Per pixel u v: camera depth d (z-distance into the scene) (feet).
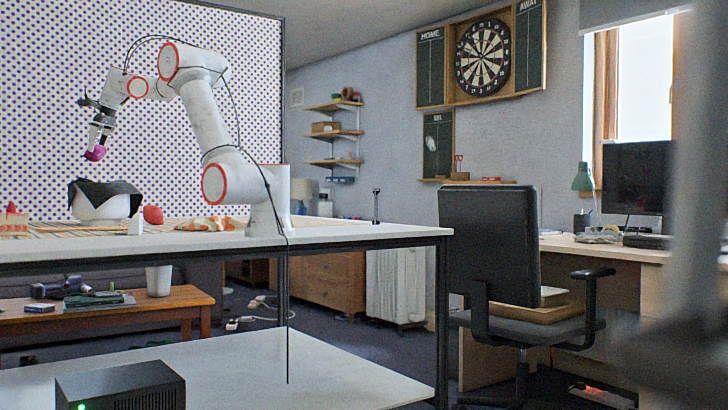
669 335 1.116
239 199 5.206
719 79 1.175
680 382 0.901
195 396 6.656
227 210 9.491
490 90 11.109
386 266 12.534
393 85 13.746
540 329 6.739
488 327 6.878
